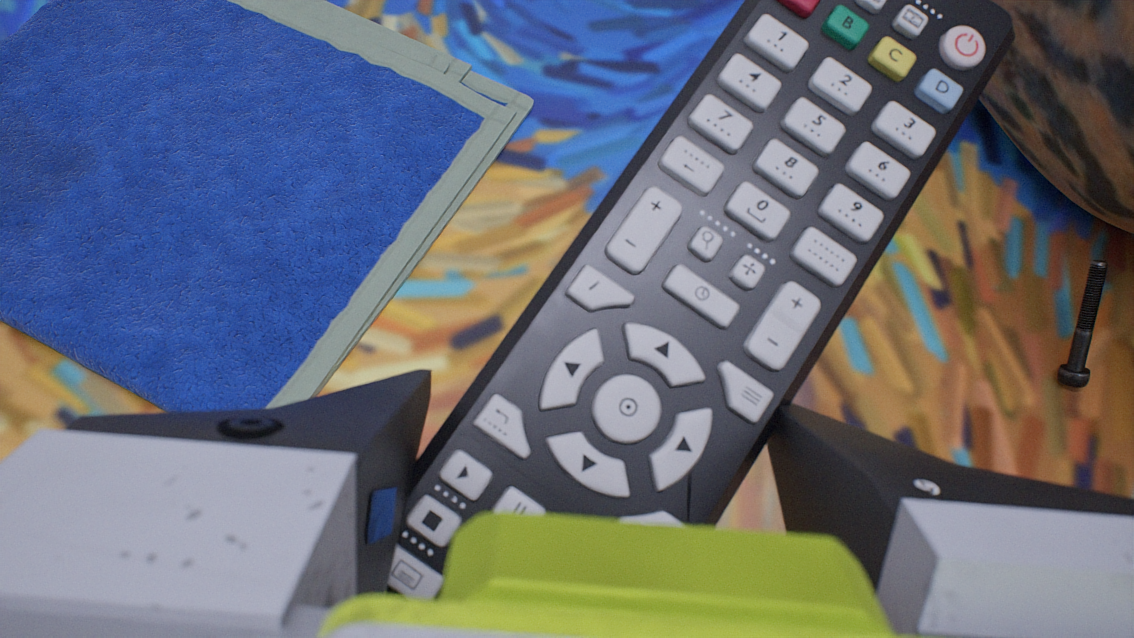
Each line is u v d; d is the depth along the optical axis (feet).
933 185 1.010
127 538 0.270
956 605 0.304
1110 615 0.304
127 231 0.877
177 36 1.017
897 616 0.326
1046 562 0.299
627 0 1.135
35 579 0.250
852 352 0.890
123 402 0.811
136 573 0.255
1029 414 0.867
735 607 0.207
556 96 1.041
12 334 0.838
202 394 0.786
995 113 0.985
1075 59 0.789
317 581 0.284
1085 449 0.852
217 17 1.037
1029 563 0.297
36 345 0.834
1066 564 0.299
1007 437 0.853
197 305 0.840
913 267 0.949
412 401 0.460
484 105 1.009
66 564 0.257
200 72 0.991
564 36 1.094
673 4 1.137
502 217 0.946
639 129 1.024
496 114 1.004
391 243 0.904
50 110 0.949
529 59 1.070
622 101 1.044
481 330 0.874
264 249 0.877
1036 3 0.817
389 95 0.992
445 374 0.847
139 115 0.954
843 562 0.226
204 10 1.041
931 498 0.348
